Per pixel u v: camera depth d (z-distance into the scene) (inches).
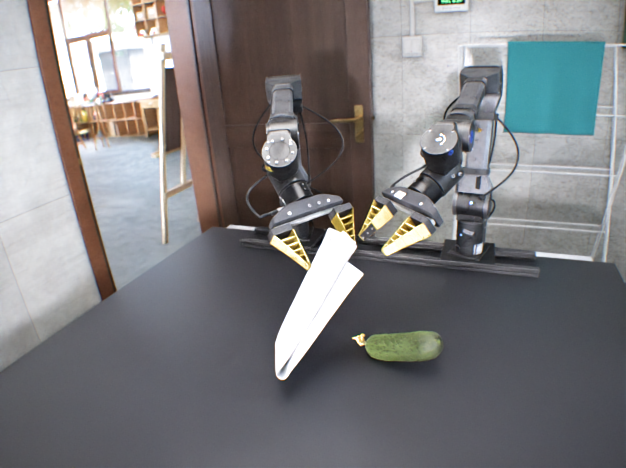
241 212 92.92
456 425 22.56
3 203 47.96
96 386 27.43
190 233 136.24
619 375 24.32
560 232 74.58
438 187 26.62
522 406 23.23
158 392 26.72
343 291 24.79
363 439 22.32
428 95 74.23
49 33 50.61
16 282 50.32
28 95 49.58
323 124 77.29
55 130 53.60
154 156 115.30
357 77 71.55
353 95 73.05
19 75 48.02
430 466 20.30
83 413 25.08
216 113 85.04
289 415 24.35
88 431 23.68
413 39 70.35
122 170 235.80
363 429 22.96
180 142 123.78
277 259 44.00
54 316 56.04
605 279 34.95
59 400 26.19
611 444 19.83
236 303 36.50
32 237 52.16
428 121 76.02
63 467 21.18
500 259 40.19
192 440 22.94
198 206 98.52
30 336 52.52
